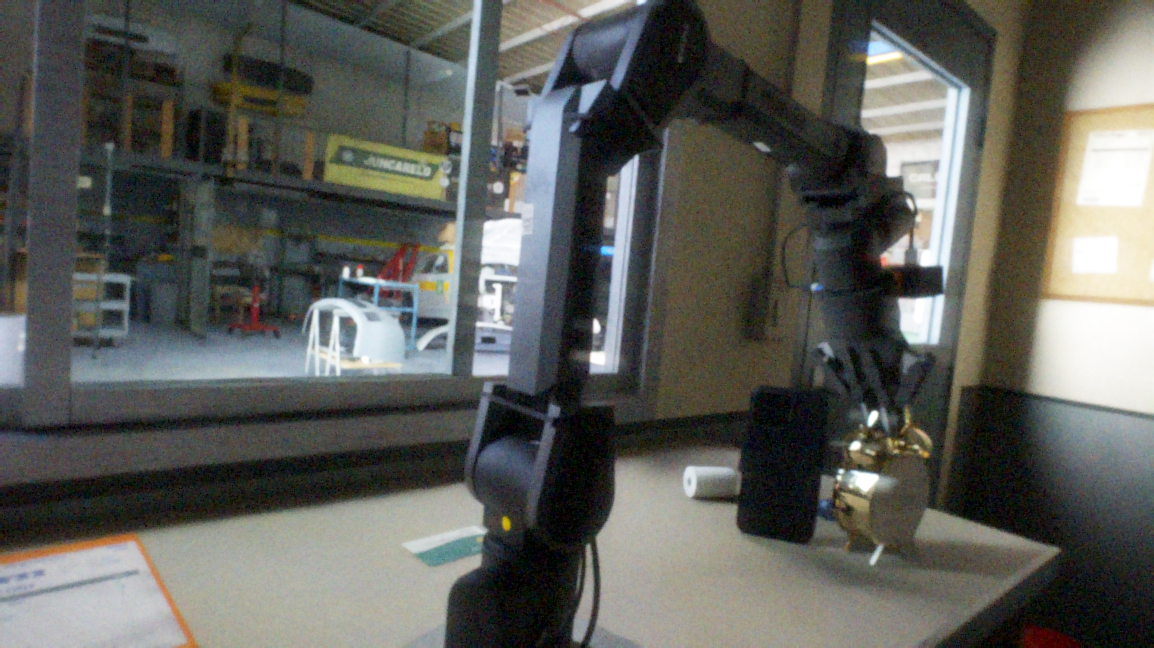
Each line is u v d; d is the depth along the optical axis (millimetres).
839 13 1286
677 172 1037
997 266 2022
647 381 1048
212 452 650
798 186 602
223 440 655
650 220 1038
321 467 723
